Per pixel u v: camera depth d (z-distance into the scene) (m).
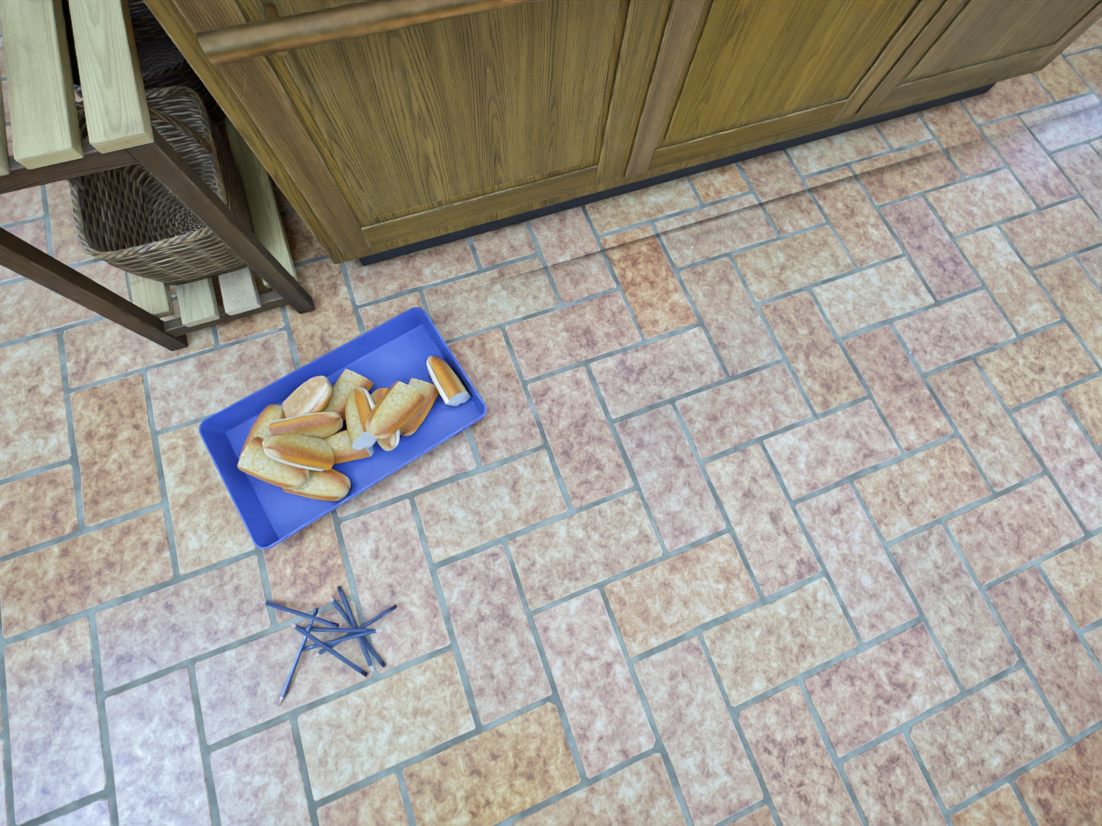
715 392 1.050
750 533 0.967
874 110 1.157
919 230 1.214
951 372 1.103
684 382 1.051
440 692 0.849
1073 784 0.875
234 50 0.471
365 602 0.882
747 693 0.882
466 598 0.896
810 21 0.820
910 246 1.198
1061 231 1.245
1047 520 1.017
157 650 0.838
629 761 0.840
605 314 1.086
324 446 0.890
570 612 0.901
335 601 0.875
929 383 1.093
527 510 0.950
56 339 0.985
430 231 0.976
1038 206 1.266
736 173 1.228
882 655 0.917
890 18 0.883
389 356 1.017
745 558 0.953
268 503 0.916
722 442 1.018
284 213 1.107
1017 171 1.294
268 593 0.878
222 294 0.943
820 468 1.016
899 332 1.125
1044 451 1.062
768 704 0.879
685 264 1.138
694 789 0.833
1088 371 1.129
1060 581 0.981
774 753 0.857
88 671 0.823
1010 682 0.918
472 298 1.075
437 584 0.901
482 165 0.854
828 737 0.872
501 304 1.076
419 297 1.067
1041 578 0.980
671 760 0.843
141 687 0.821
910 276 1.173
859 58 0.955
